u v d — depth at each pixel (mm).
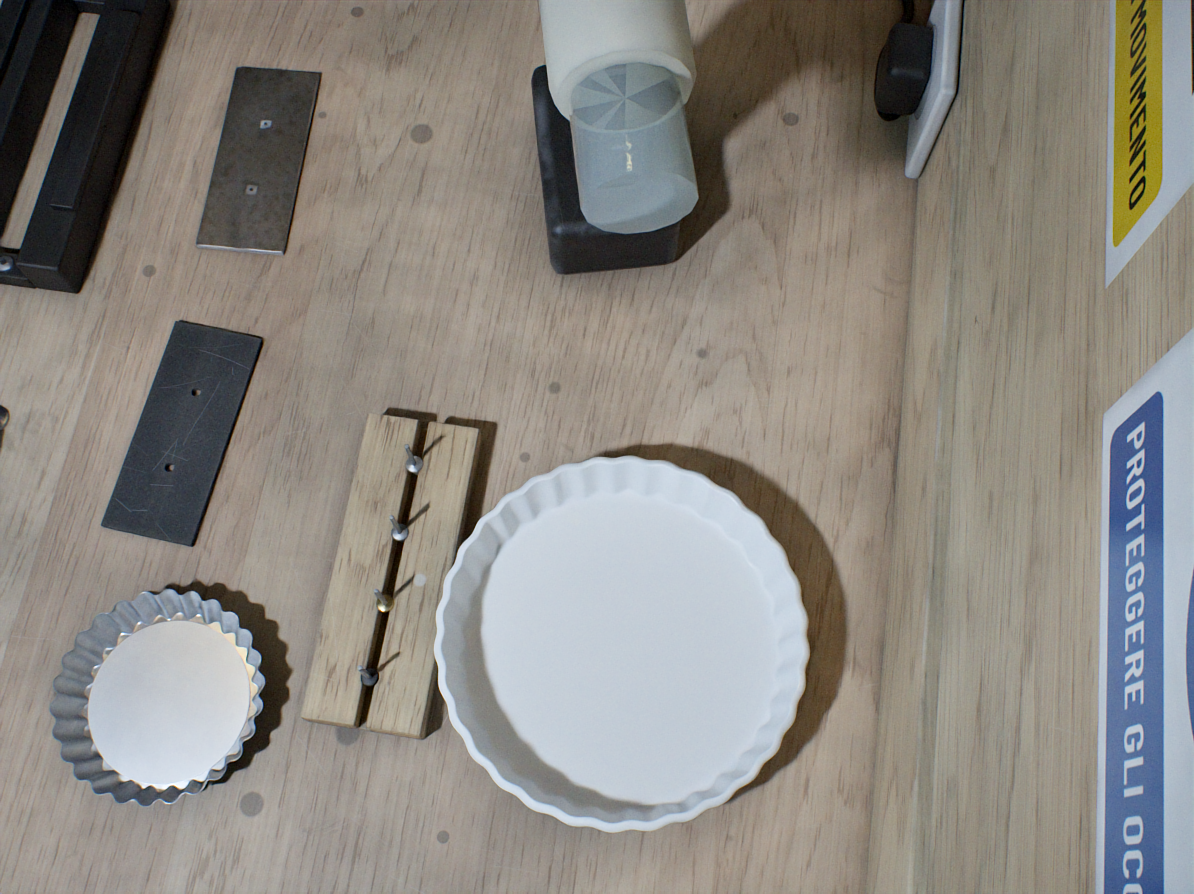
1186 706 280
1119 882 303
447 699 595
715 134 741
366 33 765
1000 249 510
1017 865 381
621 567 647
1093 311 383
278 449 675
